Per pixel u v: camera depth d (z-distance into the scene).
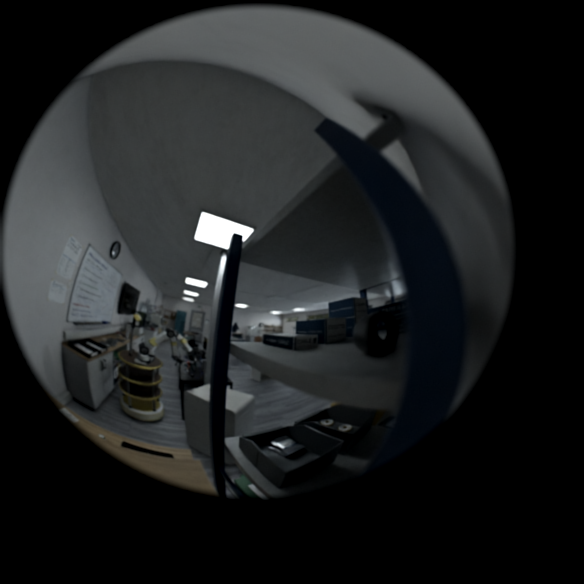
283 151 0.806
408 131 0.057
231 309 0.346
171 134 0.660
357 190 0.187
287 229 0.296
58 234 0.454
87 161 0.531
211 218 1.418
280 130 0.675
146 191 1.100
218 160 0.887
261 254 0.400
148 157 0.787
